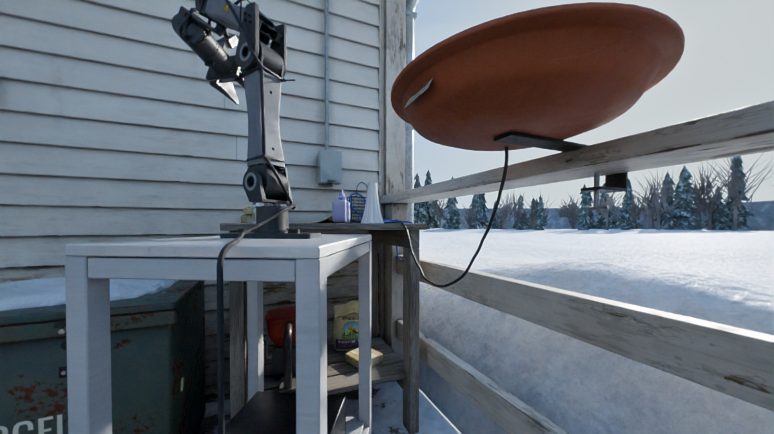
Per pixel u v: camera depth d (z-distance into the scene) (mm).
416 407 1062
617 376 717
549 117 402
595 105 381
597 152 503
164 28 1118
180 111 1143
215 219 1196
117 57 1061
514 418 740
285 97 1299
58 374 637
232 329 819
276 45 641
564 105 373
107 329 419
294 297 1322
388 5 1455
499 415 787
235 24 614
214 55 741
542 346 908
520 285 720
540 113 388
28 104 972
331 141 1377
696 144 388
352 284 1434
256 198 574
